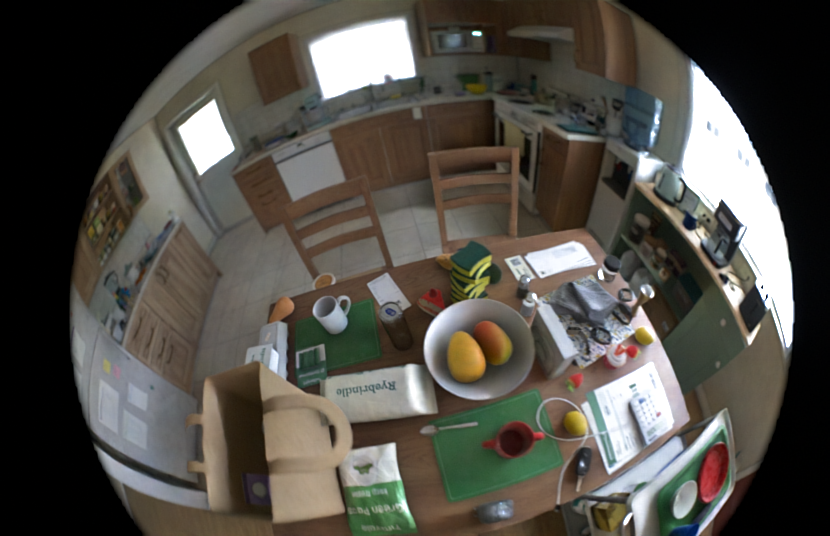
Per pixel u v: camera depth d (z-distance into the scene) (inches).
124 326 34.41
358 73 72.85
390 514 18.91
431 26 56.88
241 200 106.27
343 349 30.37
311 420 22.52
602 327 27.57
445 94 78.13
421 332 30.67
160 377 43.85
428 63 74.12
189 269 69.23
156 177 55.26
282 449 16.17
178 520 32.73
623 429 20.89
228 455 15.67
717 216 22.47
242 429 19.40
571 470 20.10
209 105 56.48
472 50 61.31
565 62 50.42
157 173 55.18
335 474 22.17
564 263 33.43
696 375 34.08
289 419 18.92
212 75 41.72
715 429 16.07
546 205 72.64
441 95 77.33
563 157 54.30
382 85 72.39
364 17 48.63
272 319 33.10
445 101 73.14
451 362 24.92
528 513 18.57
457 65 76.22
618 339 26.54
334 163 85.92
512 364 26.12
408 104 72.10
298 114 79.86
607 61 27.86
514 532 37.44
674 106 23.93
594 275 32.03
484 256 25.82
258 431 21.95
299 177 85.94
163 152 54.76
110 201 24.34
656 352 24.59
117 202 27.98
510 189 46.30
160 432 36.51
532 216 84.14
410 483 21.79
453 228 84.31
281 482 13.99
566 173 57.00
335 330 30.89
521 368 24.88
